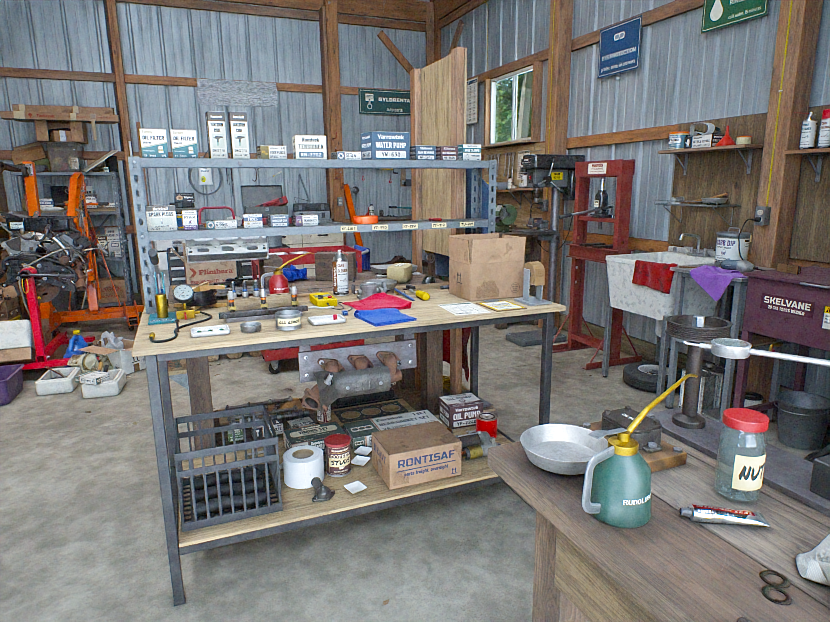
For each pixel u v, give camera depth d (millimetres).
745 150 3467
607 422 1048
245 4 6517
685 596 676
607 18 4512
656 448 990
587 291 5044
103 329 5563
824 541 710
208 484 2145
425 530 2273
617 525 811
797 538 784
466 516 2367
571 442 1047
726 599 670
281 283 2502
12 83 5846
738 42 3501
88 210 5872
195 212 2170
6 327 3959
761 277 2785
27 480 2693
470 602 1879
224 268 5041
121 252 6049
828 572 680
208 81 6474
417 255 3254
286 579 1997
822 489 860
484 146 6206
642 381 3747
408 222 2478
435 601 1885
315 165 2249
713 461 1002
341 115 7150
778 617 642
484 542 2193
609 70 4487
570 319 4673
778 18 3261
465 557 2106
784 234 3238
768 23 3318
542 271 2206
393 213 7665
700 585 694
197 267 4949
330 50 6777
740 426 844
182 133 2086
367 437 2504
